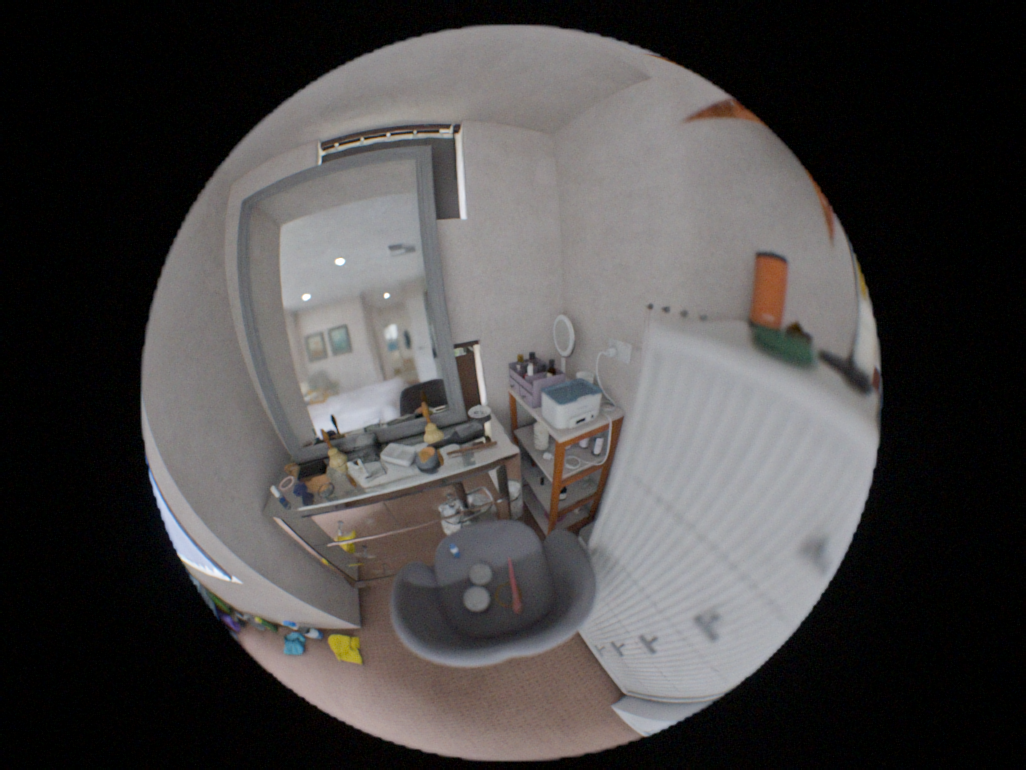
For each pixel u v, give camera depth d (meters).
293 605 0.397
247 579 0.268
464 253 0.787
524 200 0.766
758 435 0.134
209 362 0.331
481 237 0.782
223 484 0.314
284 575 0.408
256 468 0.512
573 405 0.728
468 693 0.411
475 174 0.647
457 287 0.836
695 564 0.201
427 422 0.823
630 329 0.725
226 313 0.408
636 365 0.742
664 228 0.468
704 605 0.169
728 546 0.158
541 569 0.530
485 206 0.727
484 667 0.545
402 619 0.270
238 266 0.361
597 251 0.742
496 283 0.891
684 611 0.203
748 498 0.142
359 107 0.244
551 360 0.882
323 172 0.391
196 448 0.231
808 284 0.170
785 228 0.165
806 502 0.076
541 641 0.233
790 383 0.094
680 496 0.232
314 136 0.272
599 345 0.899
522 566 0.540
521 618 0.405
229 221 0.258
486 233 0.781
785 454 0.107
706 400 0.187
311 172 0.367
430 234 0.656
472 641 0.340
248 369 0.561
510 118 0.510
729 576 0.145
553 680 0.468
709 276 0.408
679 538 0.234
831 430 0.057
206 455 0.270
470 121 0.507
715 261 0.376
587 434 0.791
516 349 1.060
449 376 0.863
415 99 0.307
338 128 0.303
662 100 0.188
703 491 0.199
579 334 1.001
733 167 0.192
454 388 0.885
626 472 0.333
